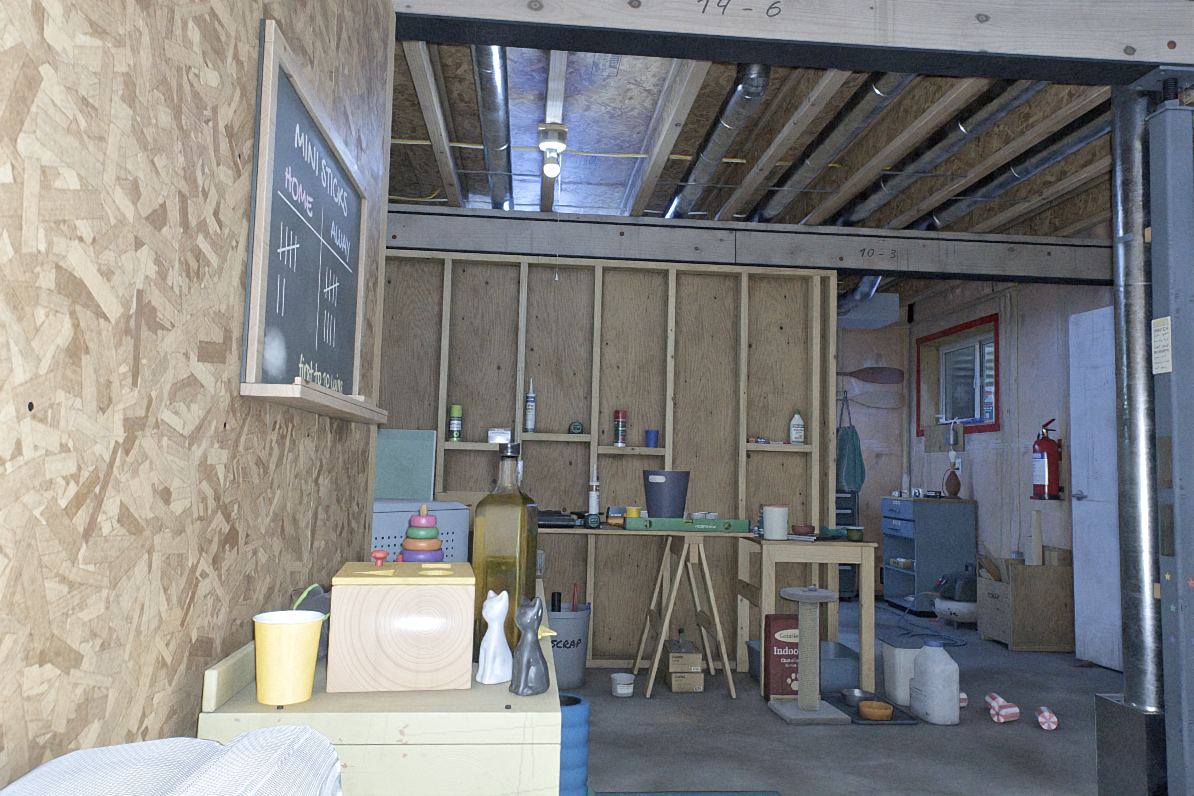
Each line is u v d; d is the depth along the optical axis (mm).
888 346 7776
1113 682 4575
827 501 4740
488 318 4721
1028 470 5907
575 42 2325
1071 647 5356
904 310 7830
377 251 2045
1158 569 2425
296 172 1309
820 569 4771
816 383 4760
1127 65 2389
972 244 4887
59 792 569
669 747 3271
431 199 5047
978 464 6557
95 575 751
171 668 921
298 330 1347
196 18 932
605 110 3911
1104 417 4963
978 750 3357
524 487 4666
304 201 1359
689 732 3464
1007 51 2354
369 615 1042
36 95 642
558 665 4072
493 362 4704
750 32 2295
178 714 946
